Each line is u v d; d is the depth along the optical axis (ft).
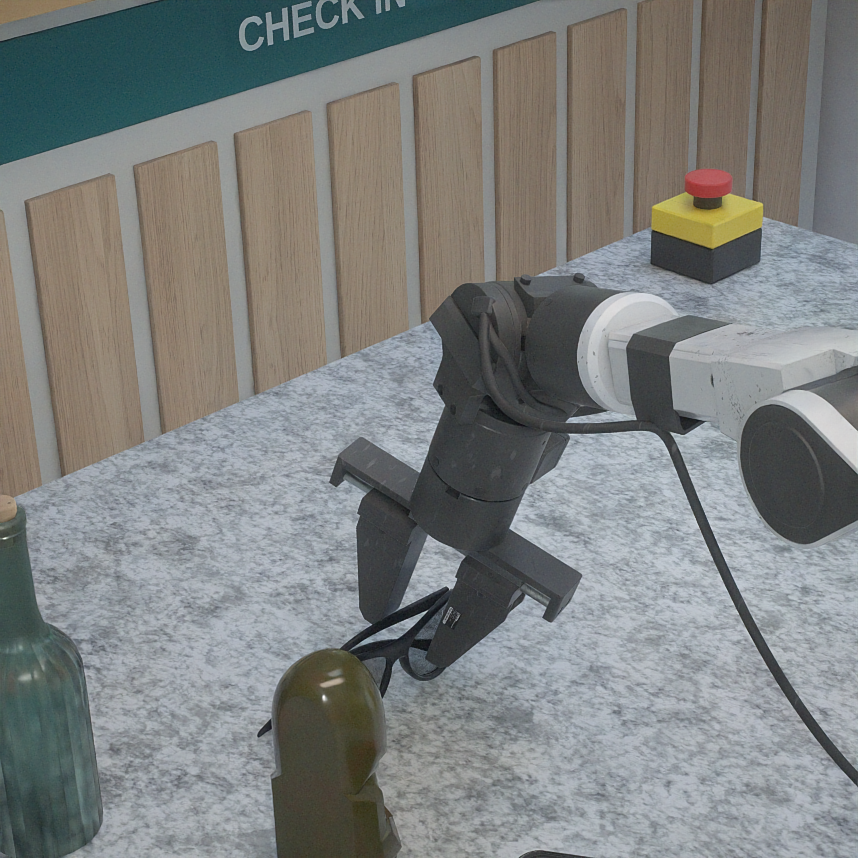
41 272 6.028
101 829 3.376
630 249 5.628
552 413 3.244
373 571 3.654
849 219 9.042
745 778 3.447
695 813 3.366
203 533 4.263
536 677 3.740
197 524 4.298
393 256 7.117
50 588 4.081
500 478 3.367
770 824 3.334
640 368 2.887
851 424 2.485
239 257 6.630
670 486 4.385
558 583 3.476
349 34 6.644
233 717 3.655
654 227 5.460
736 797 3.401
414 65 6.933
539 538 4.200
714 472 4.437
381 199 6.980
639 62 7.786
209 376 6.660
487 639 3.861
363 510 3.569
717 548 2.956
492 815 3.377
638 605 3.954
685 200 5.470
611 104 7.727
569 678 3.734
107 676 3.787
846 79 8.786
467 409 3.269
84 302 6.182
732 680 3.712
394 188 7.009
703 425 4.643
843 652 3.784
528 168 7.494
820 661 3.760
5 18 5.014
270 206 6.613
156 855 3.311
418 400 4.807
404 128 6.996
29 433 6.191
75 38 5.867
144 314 6.414
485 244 7.506
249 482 4.461
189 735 3.609
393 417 4.729
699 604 3.950
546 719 3.619
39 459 6.295
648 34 7.752
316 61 6.577
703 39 8.039
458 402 3.278
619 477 4.429
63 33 5.832
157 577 4.106
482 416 3.298
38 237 5.979
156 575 4.113
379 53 6.794
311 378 4.935
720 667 3.751
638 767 3.483
